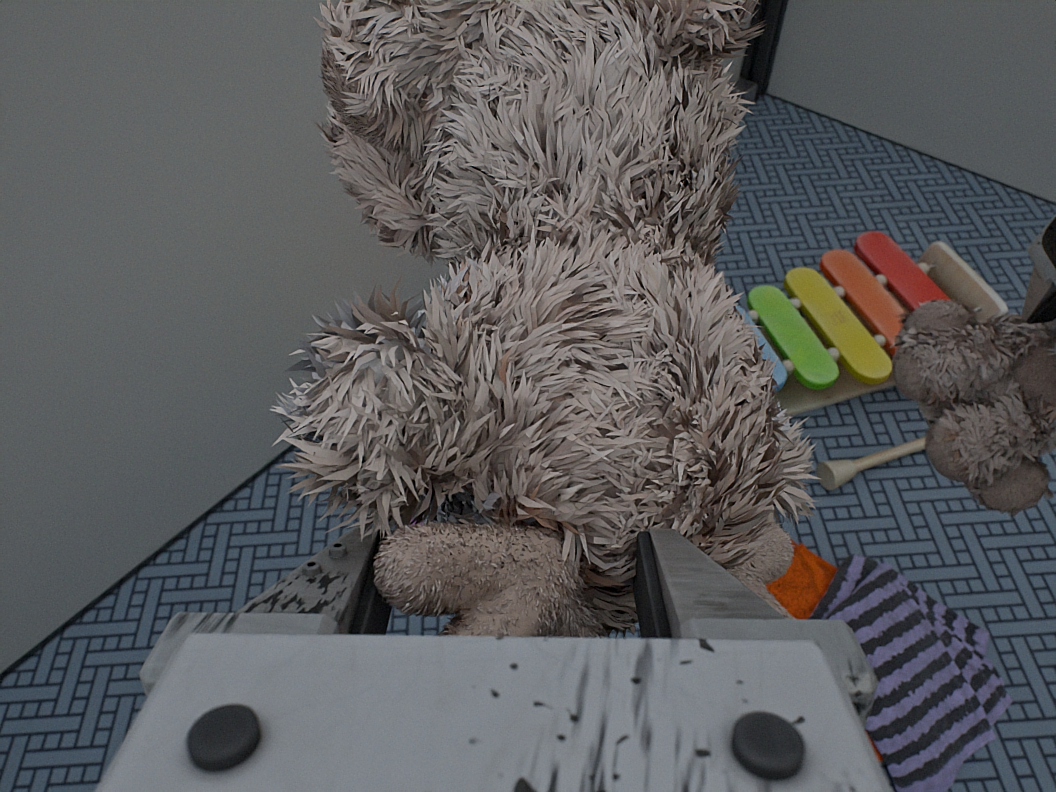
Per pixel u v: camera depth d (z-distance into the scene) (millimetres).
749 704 71
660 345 140
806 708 71
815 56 936
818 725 69
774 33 941
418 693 72
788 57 960
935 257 722
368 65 169
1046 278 356
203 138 475
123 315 497
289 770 65
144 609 604
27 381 471
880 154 921
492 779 64
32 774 532
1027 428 383
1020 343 400
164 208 480
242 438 642
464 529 125
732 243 835
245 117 489
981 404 392
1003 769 510
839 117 963
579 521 134
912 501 634
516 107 157
